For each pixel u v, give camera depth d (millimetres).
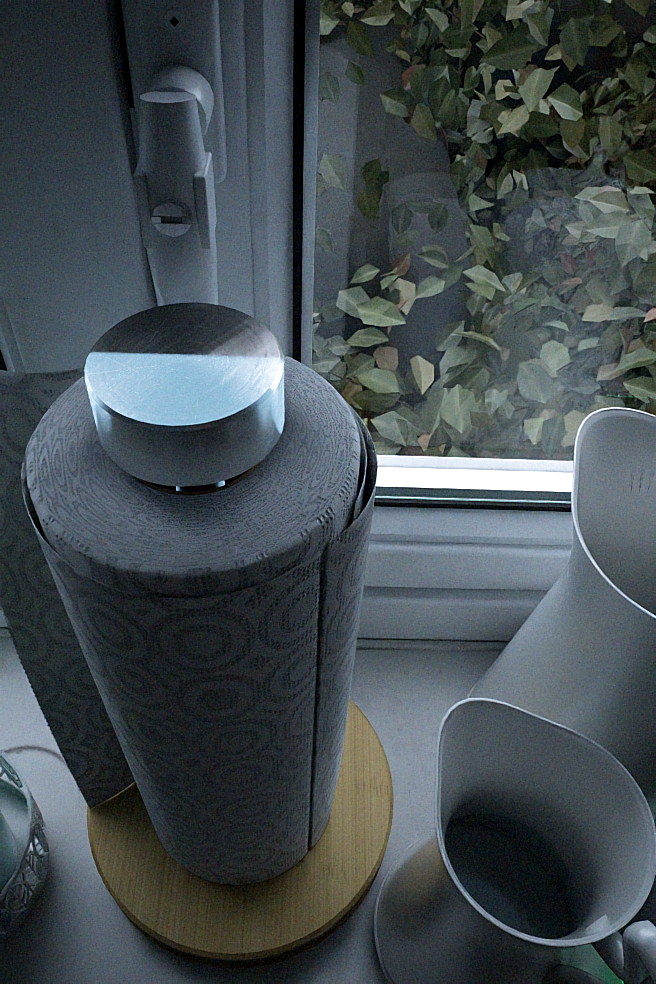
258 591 210
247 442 205
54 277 321
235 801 314
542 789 341
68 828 446
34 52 255
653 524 384
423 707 504
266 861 381
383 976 402
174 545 206
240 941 385
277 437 219
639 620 301
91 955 403
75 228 304
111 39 256
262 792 314
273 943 385
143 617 213
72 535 207
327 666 273
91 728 385
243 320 221
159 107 232
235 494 218
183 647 223
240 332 217
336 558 227
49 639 341
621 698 345
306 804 356
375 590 500
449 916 318
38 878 408
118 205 297
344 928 417
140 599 206
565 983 314
